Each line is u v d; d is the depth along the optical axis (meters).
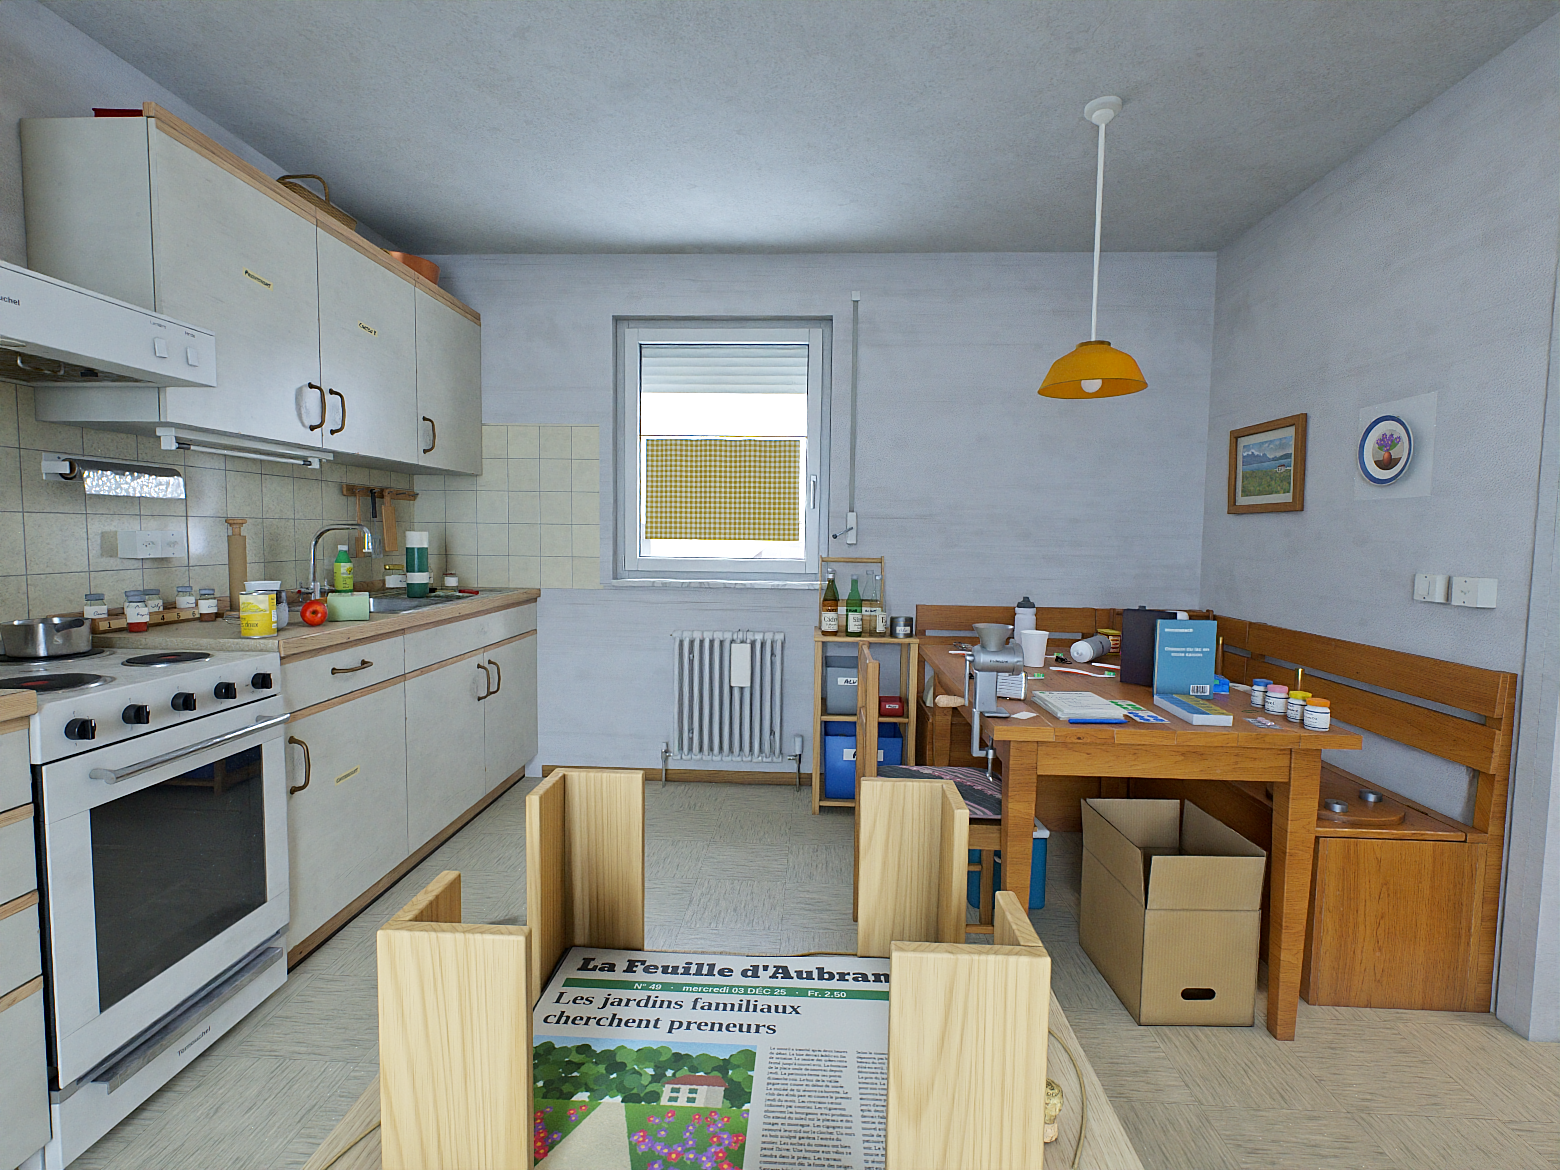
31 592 1.748
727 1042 0.536
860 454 3.286
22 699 1.180
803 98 2.086
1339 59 1.883
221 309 1.886
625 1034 0.544
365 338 2.486
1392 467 2.157
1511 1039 1.726
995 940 0.443
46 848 1.237
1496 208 1.852
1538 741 1.710
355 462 2.773
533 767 3.456
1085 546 3.264
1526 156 1.776
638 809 0.651
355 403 2.438
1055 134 2.254
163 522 2.098
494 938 0.389
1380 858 1.808
